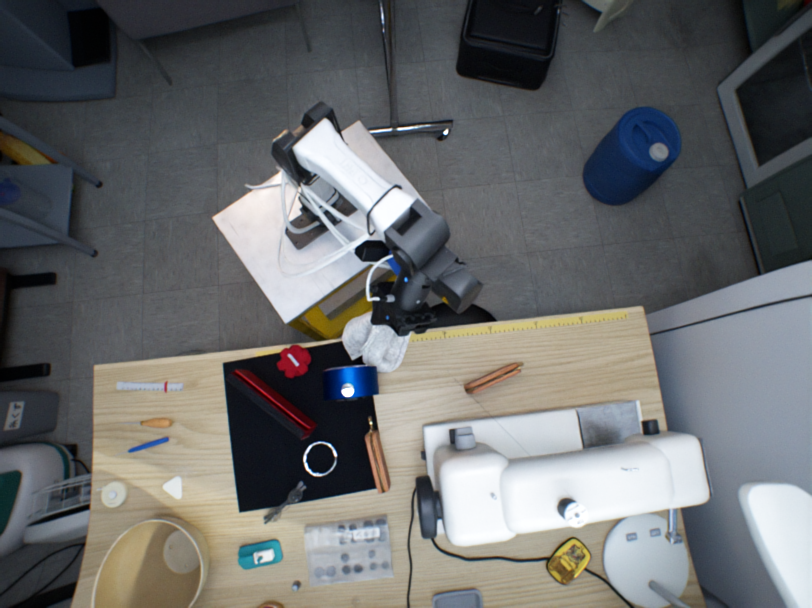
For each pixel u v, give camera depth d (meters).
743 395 0.787
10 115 1.940
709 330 0.869
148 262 1.803
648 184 1.672
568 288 1.795
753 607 0.857
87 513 1.325
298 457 0.927
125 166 1.895
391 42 1.346
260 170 1.893
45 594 1.531
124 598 0.800
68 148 1.913
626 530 0.879
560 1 1.809
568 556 0.882
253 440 0.933
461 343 0.980
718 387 0.855
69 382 1.697
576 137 1.939
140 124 1.939
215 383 0.958
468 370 0.968
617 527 0.885
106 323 1.748
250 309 1.766
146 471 0.917
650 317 1.092
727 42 2.060
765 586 0.817
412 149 1.919
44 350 1.722
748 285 0.753
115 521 0.895
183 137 1.925
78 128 1.934
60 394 1.687
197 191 1.870
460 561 0.887
